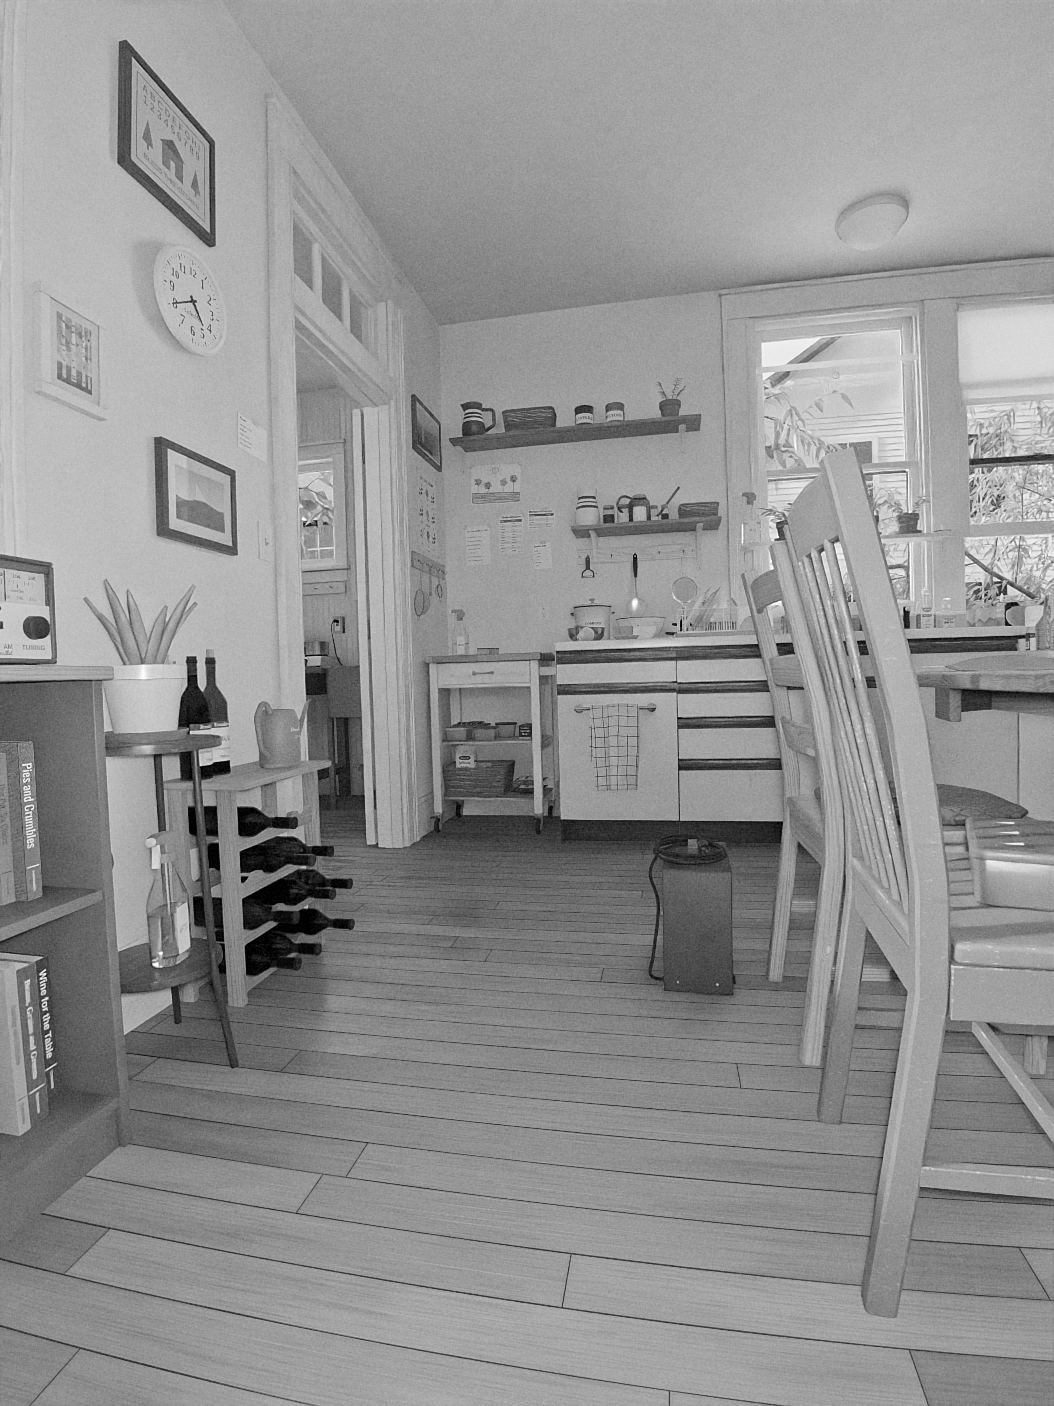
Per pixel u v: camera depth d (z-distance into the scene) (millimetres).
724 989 1595
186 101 1732
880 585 739
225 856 1598
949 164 2592
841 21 1983
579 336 3666
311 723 4718
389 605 3113
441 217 2890
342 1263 872
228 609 1915
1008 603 2977
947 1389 673
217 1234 920
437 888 2514
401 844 3146
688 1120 1151
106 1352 740
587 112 2341
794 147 2515
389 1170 1049
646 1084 1261
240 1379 713
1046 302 3204
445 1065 1345
